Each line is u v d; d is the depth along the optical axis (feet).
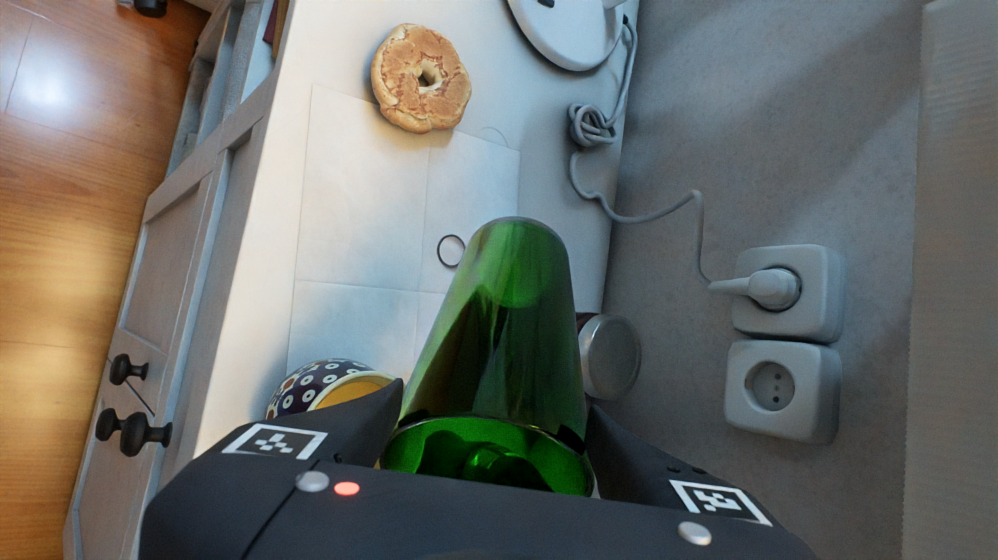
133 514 1.586
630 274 2.009
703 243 1.805
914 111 1.416
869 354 1.379
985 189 0.872
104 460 2.496
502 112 1.729
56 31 3.202
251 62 2.073
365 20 1.433
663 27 2.138
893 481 1.288
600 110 1.976
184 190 2.165
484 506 0.322
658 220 1.963
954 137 0.918
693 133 1.926
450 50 1.492
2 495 3.016
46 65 3.170
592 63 1.913
